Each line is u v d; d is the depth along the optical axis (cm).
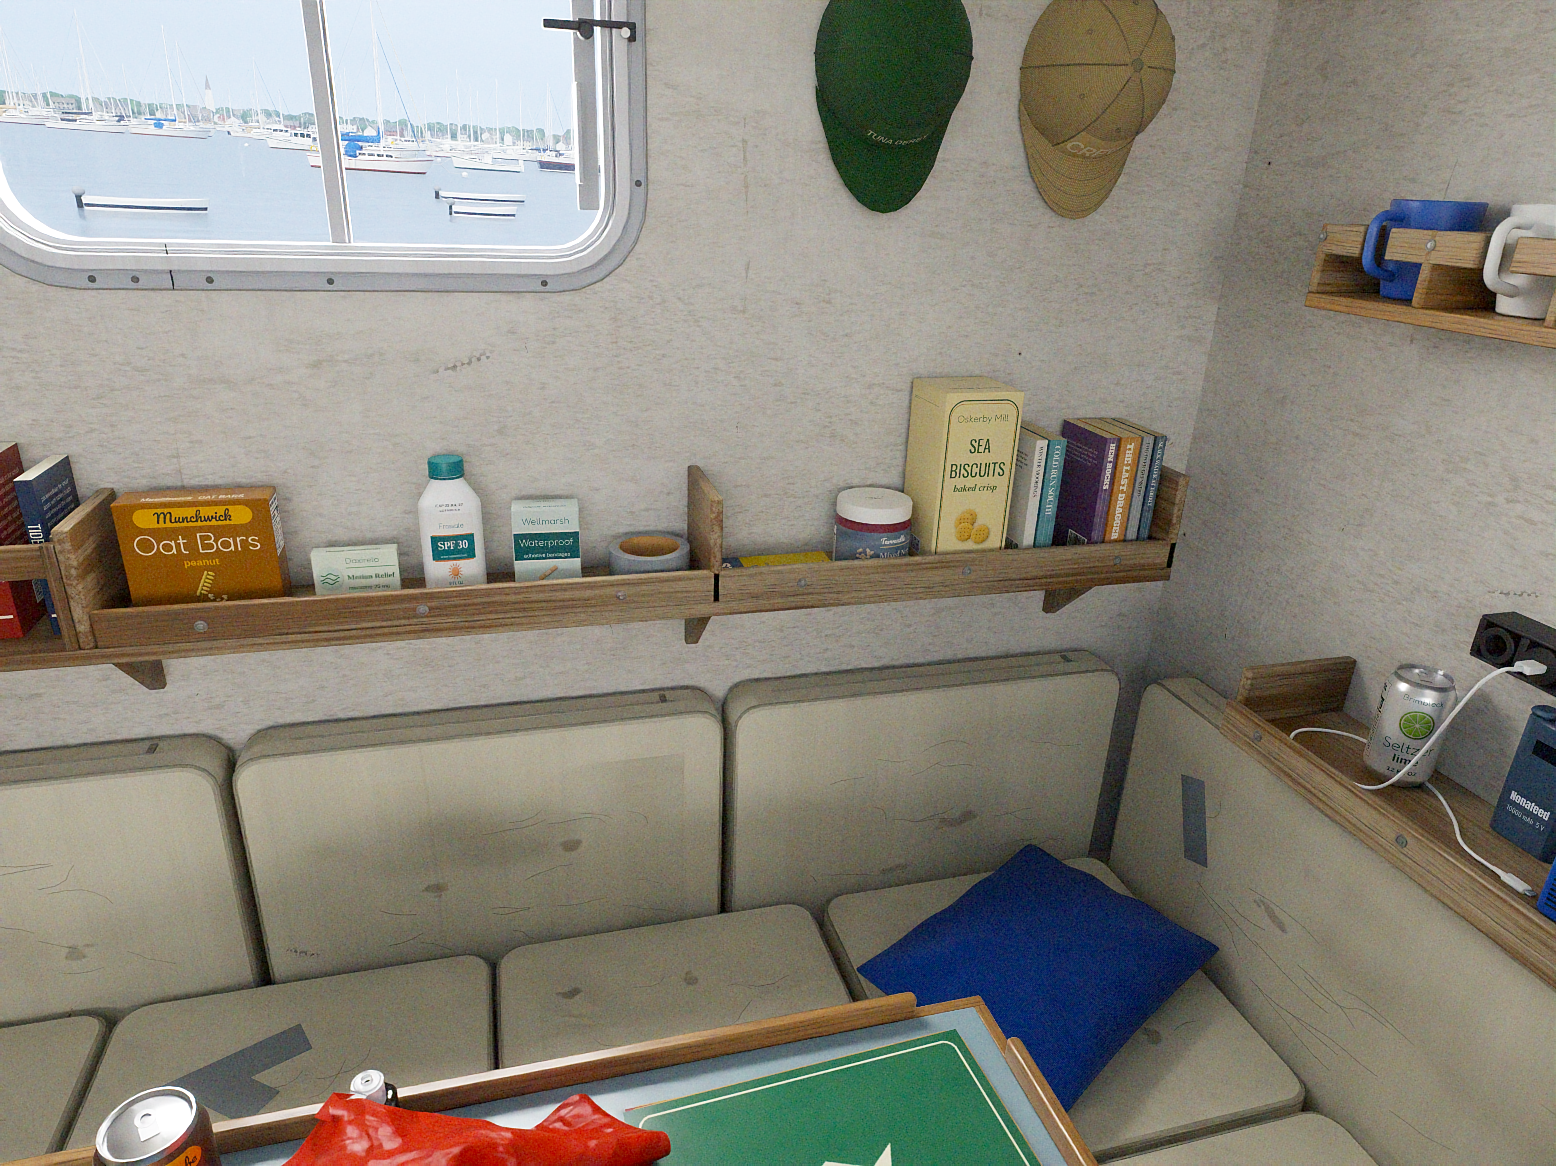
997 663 148.9
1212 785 134.1
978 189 124.3
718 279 120.0
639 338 120.1
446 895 131.6
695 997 127.7
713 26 109.6
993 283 129.5
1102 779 156.6
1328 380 122.2
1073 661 150.1
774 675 143.2
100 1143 63.0
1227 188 133.3
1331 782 104.5
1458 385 105.8
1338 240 104.2
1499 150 99.8
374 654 126.2
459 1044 119.8
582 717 129.8
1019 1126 80.9
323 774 120.9
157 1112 65.2
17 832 113.4
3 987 119.9
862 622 143.8
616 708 132.2
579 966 132.1
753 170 116.4
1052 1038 113.9
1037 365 135.7
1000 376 134.8
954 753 145.5
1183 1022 126.8
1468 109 102.6
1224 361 139.3
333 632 108.6
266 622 106.2
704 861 141.2
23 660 101.1
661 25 108.2
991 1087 82.8
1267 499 133.3
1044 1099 80.8
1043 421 139.2
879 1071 83.9
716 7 108.9
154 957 123.8
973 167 123.1
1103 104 114.4
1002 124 122.1
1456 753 109.1
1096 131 117.2
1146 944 127.0
